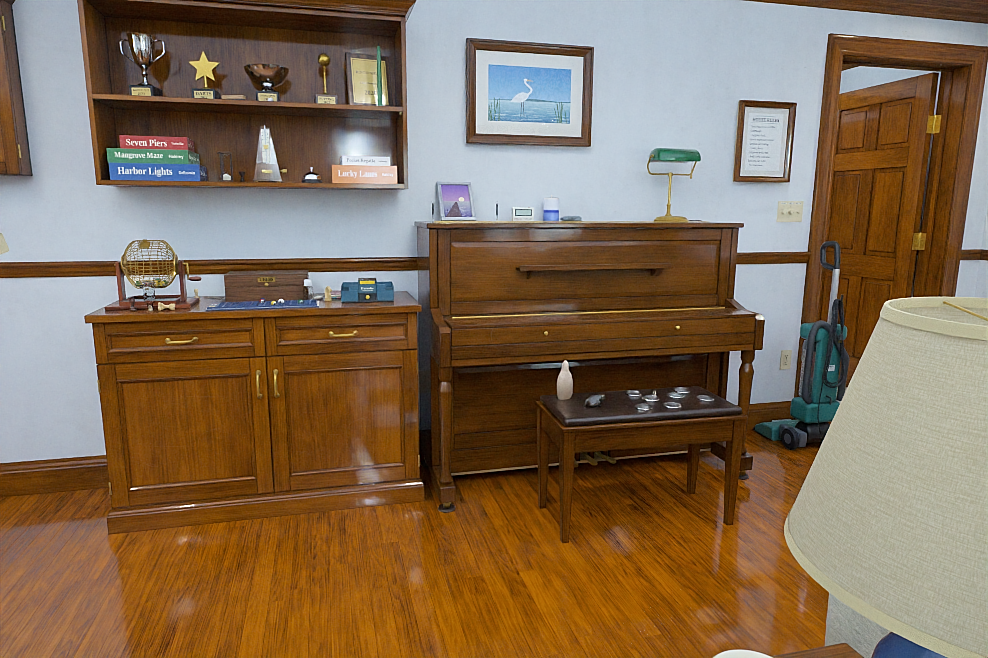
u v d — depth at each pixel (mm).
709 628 1971
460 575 2248
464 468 2959
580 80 3129
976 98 3726
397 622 1991
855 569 533
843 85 4935
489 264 2806
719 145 3397
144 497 2536
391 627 1968
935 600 482
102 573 2248
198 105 2580
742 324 2897
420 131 3009
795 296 3682
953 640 471
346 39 2851
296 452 2661
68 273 2746
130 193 2758
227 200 2857
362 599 2107
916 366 523
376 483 2763
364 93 2776
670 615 2033
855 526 542
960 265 3937
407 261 3081
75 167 2691
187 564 2307
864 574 526
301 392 2622
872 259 4350
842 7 3421
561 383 2601
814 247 3628
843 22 3448
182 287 2591
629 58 3194
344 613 2034
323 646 1881
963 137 3757
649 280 3009
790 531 635
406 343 2686
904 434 520
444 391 2632
